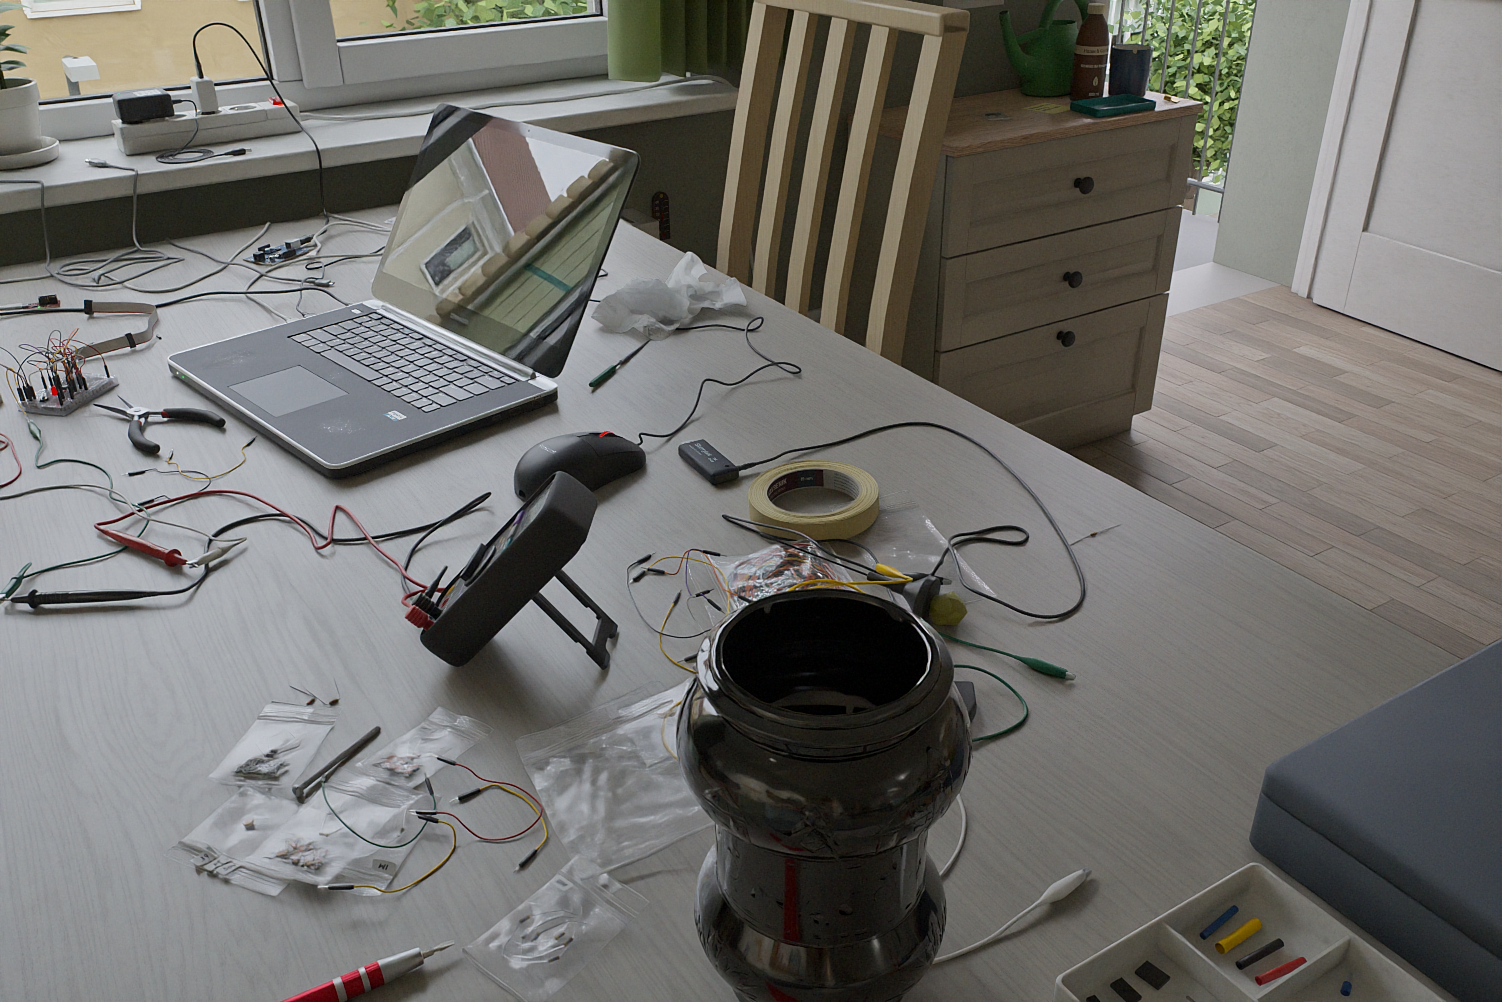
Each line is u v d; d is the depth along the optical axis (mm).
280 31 2028
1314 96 3535
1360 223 3431
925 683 538
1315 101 3537
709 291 1506
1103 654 894
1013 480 1123
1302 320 3526
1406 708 744
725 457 1144
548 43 2244
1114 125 2434
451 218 1423
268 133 1939
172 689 872
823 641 634
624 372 1349
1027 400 2642
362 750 813
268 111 1927
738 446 1190
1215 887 673
